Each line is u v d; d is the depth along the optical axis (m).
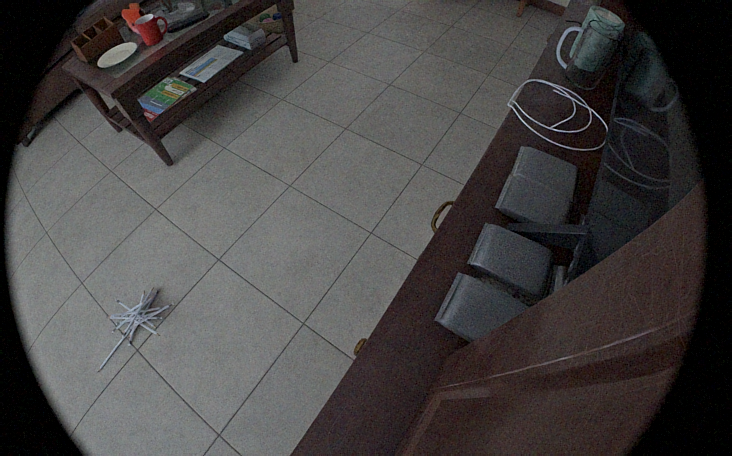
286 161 1.317
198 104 1.333
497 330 0.239
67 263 1.090
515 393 0.159
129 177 1.300
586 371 0.103
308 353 0.928
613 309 0.102
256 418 0.838
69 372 0.884
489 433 0.151
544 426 0.111
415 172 1.273
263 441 0.808
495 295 0.414
